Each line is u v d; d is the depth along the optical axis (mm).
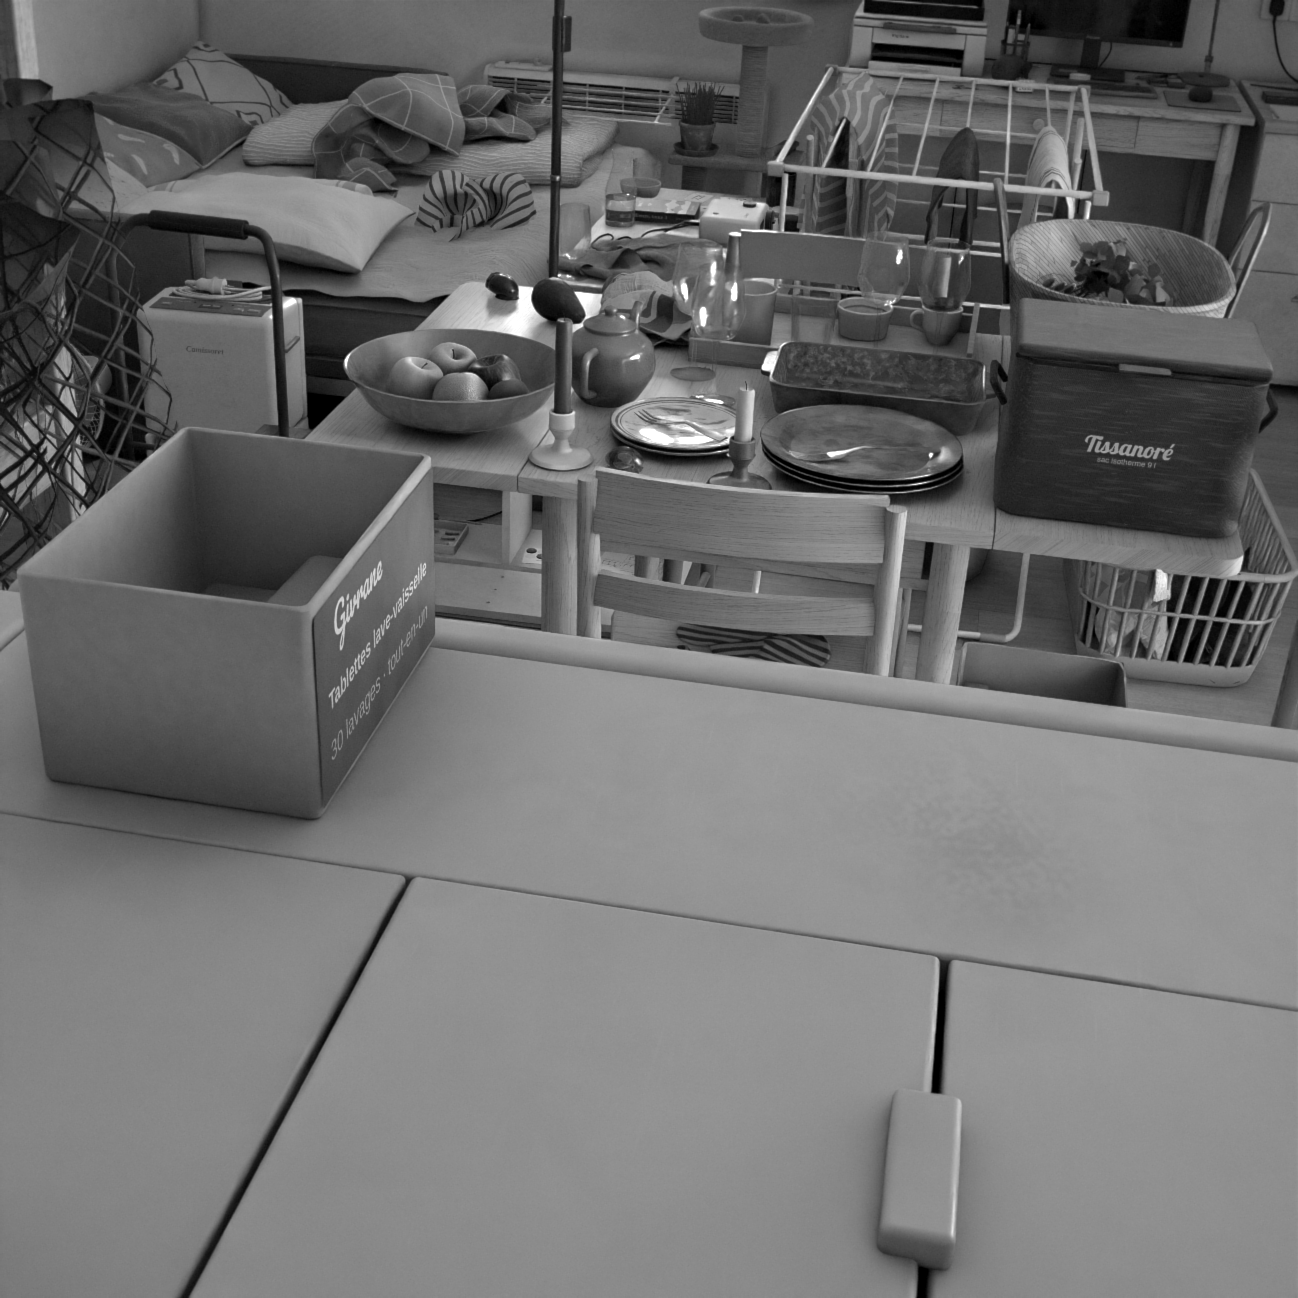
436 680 509
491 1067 363
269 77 5461
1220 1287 323
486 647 528
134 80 5219
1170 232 2653
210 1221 326
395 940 399
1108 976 402
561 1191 334
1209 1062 378
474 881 423
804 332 2793
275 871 423
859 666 2434
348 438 2325
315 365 3909
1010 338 2567
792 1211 332
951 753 486
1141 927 419
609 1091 358
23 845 428
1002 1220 335
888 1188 331
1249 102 4861
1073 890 431
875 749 486
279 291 2414
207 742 437
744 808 457
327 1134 344
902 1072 368
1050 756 487
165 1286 312
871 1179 340
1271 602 3268
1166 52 5104
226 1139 344
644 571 3081
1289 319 4798
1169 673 3376
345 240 3893
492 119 4889
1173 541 2153
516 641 530
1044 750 490
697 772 471
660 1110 354
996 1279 322
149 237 3747
